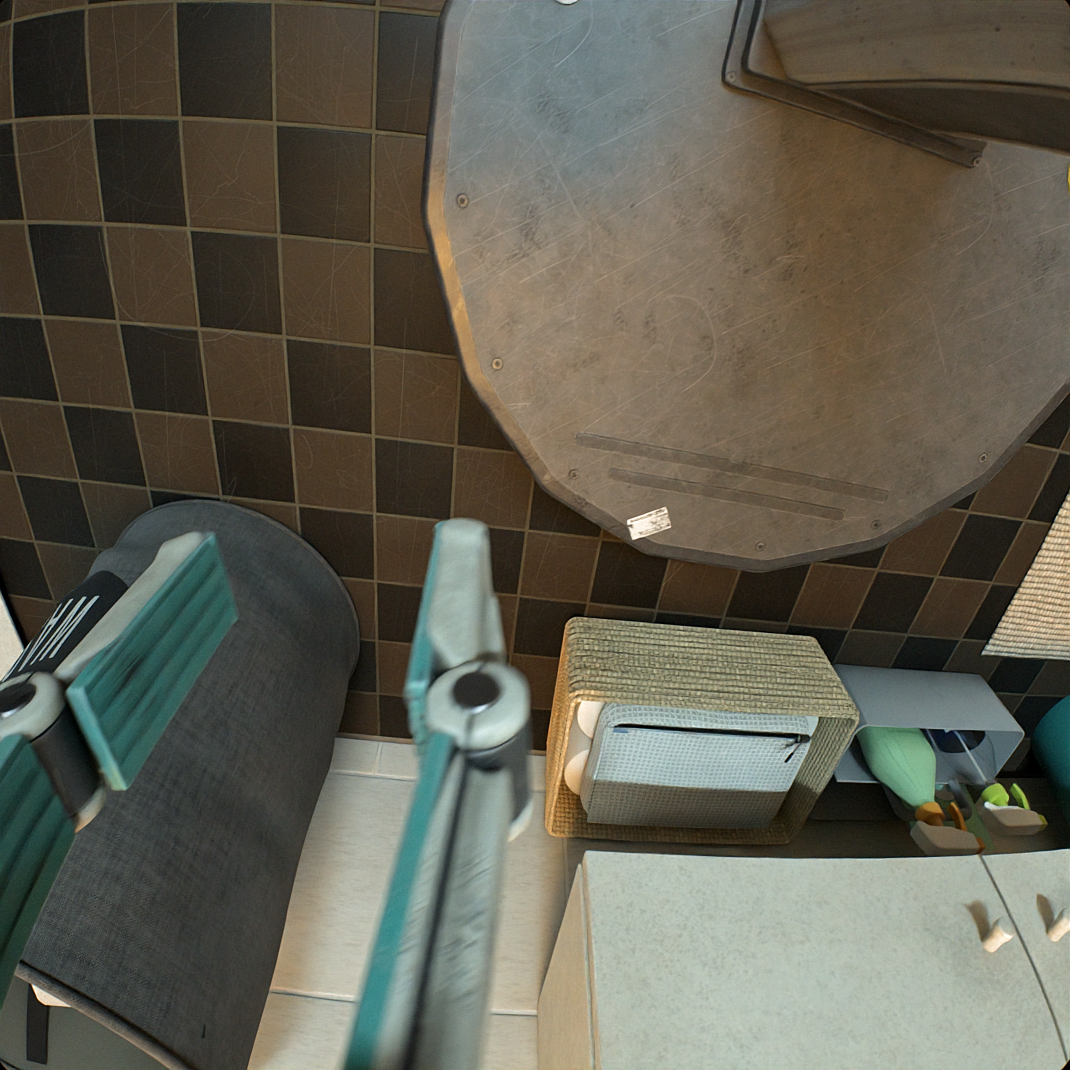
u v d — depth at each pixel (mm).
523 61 340
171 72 542
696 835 907
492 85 346
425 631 118
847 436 459
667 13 327
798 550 510
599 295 408
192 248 626
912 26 196
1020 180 365
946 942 498
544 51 337
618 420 452
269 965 547
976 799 927
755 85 339
